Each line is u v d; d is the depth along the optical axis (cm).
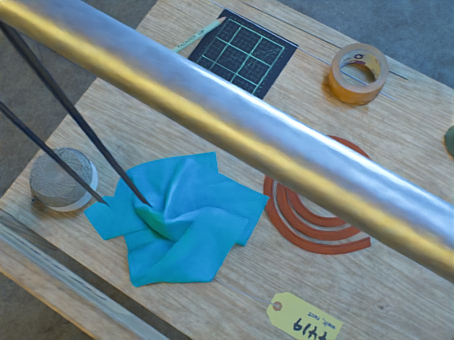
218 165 93.8
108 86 99.9
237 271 87.6
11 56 208.0
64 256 181.0
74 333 172.6
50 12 20.5
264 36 101.7
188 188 91.5
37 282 33.8
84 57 20.4
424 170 91.8
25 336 172.9
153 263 88.3
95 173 90.1
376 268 86.7
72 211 92.2
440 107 95.6
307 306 85.2
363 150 93.5
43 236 90.9
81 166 86.3
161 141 95.8
